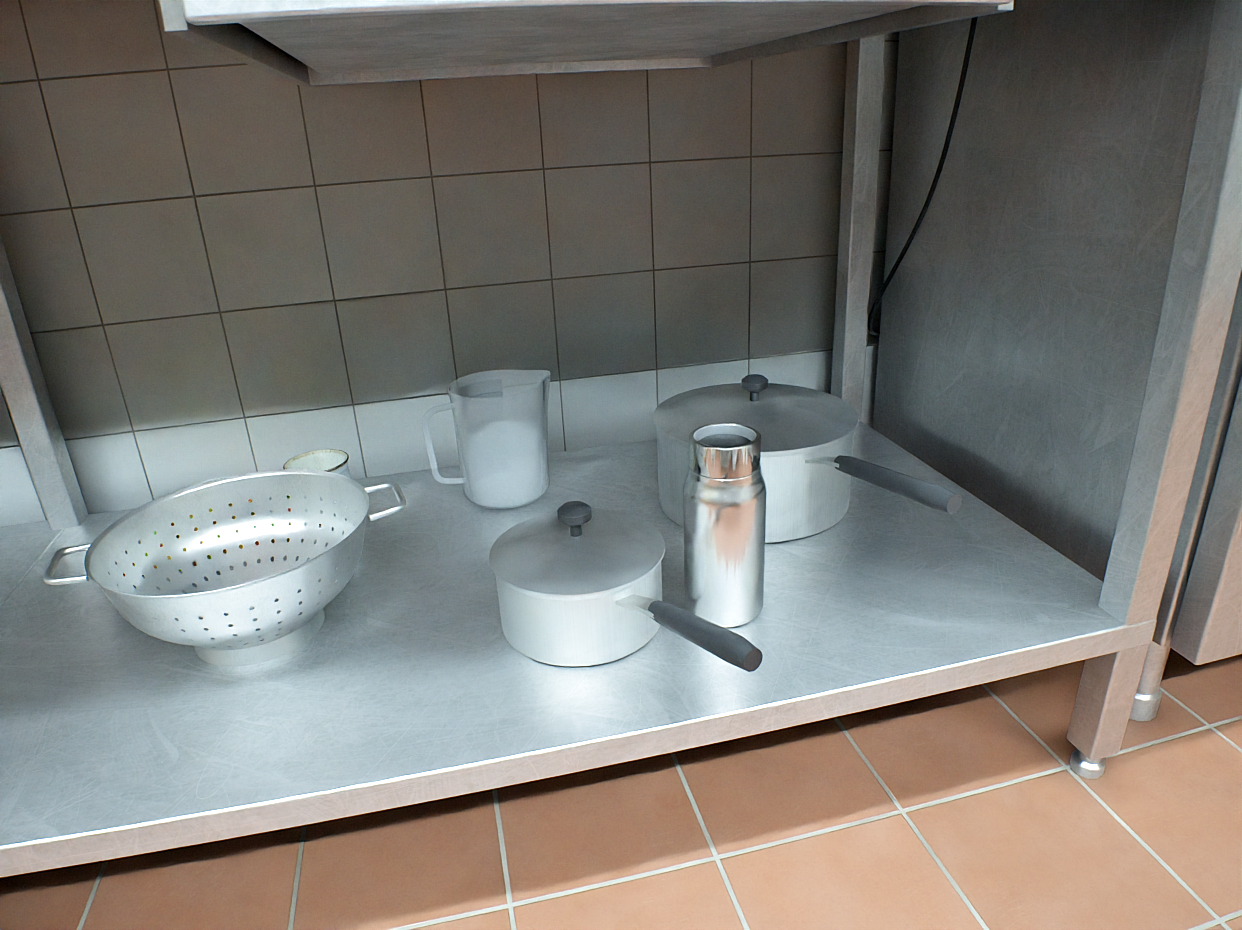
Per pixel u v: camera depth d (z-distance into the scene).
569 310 1.171
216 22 0.399
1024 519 0.988
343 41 0.597
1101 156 0.794
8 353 0.955
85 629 0.822
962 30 0.968
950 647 0.731
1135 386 0.795
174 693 0.720
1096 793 0.810
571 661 0.727
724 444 0.738
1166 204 0.728
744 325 1.243
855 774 0.858
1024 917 0.688
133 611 0.673
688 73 1.085
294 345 1.100
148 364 1.064
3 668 0.762
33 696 0.721
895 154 1.151
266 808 0.597
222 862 0.784
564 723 0.665
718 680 0.707
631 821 0.816
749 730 0.679
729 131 1.127
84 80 0.926
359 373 1.135
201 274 1.039
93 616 0.845
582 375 1.213
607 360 1.213
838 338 1.232
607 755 0.653
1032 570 0.843
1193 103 0.683
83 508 1.072
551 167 1.091
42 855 0.568
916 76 1.074
